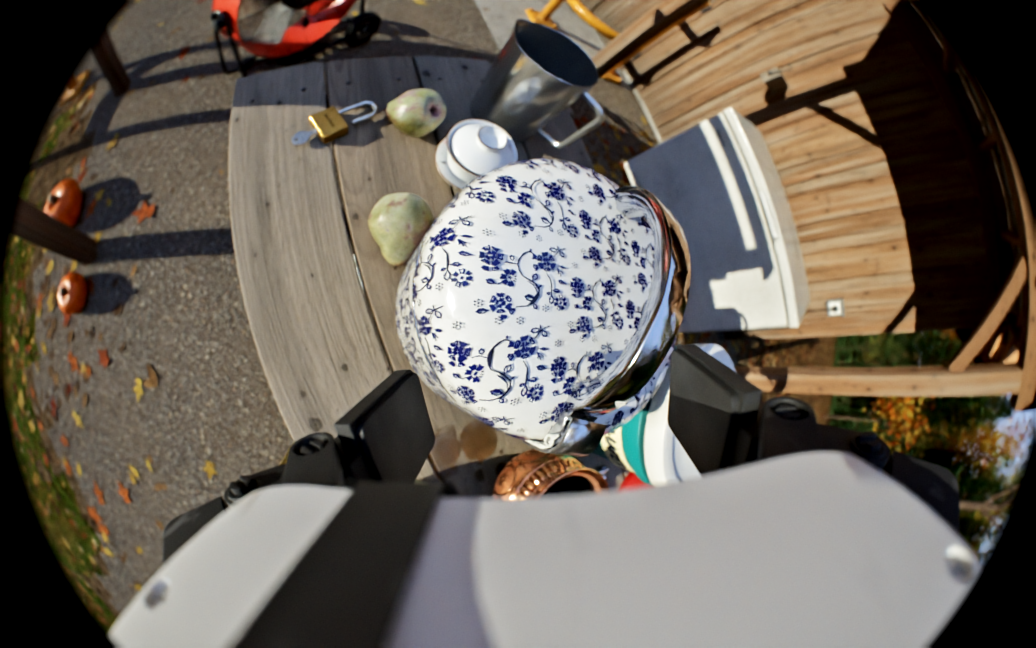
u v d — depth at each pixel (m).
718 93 1.464
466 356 0.175
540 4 1.601
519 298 0.180
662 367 0.249
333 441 0.059
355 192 0.327
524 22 0.277
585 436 0.183
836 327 1.398
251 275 0.264
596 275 0.209
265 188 0.267
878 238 0.981
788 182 1.378
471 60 0.411
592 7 1.763
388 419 0.076
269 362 0.273
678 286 0.161
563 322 0.194
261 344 0.269
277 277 0.281
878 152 0.765
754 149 1.094
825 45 0.647
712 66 1.382
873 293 1.107
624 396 0.174
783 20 0.754
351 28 0.806
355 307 0.328
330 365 0.310
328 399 0.306
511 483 0.320
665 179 1.549
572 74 0.363
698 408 0.073
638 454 0.317
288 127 0.274
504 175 0.190
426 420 0.101
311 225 0.301
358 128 0.324
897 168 0.695
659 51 1.617
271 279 0.277
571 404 0.190
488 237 0.176
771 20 0.819
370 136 0.334
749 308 1.398
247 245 0.260
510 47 0.274
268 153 0.264
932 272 0.687
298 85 0.271
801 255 1.396
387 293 0.347
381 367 0.340
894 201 0.800
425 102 0.303
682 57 1.501
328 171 0.308
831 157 1.058
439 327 0.177
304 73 0.273
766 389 1.094
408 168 0.361
